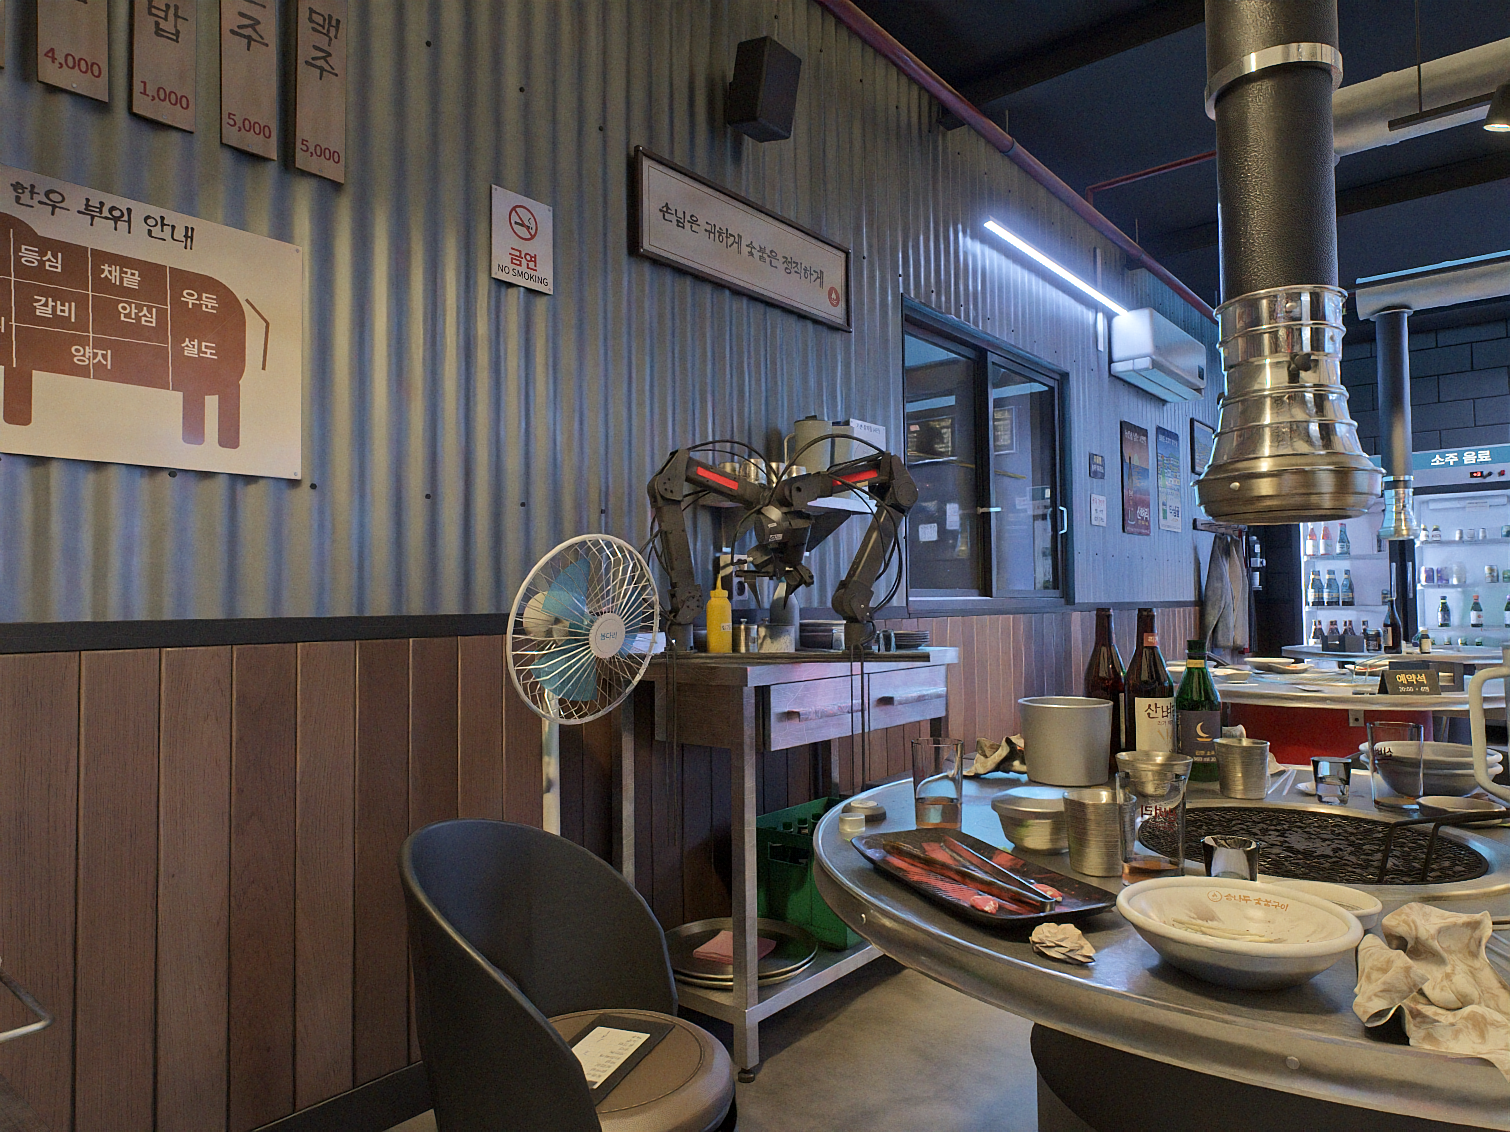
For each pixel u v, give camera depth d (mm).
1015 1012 725
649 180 2388
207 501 1590
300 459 1697
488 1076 974
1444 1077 574
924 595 3547
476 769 1959
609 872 1371
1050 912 789
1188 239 4979
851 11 2786
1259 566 6922
